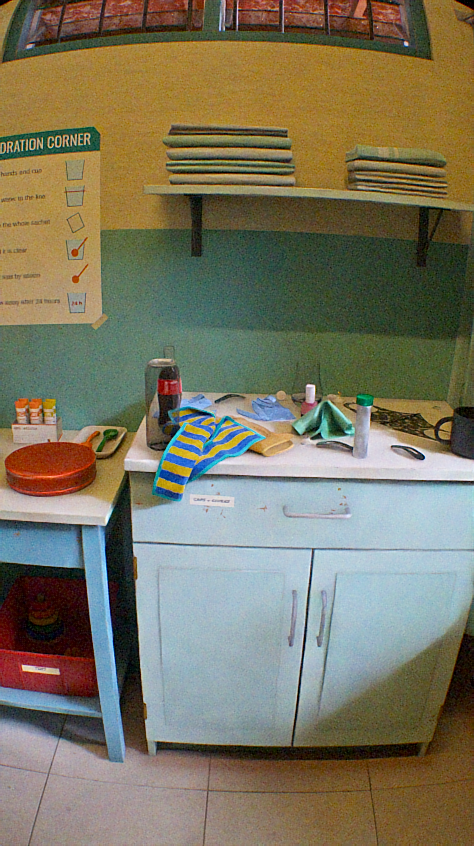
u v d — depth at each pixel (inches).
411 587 52.73
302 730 58.91
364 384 65.19
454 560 51.88
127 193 59.39
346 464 49.08
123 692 71.36
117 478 56.42
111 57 54.37
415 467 48.75
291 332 63.65
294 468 48.89
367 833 51.62
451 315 62.39
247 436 51.27
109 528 57.11
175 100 56.04
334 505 50.44
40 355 65.21
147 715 58.82
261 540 51.69
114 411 67.04
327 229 60.04
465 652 76.54
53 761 59.94
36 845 48.00
